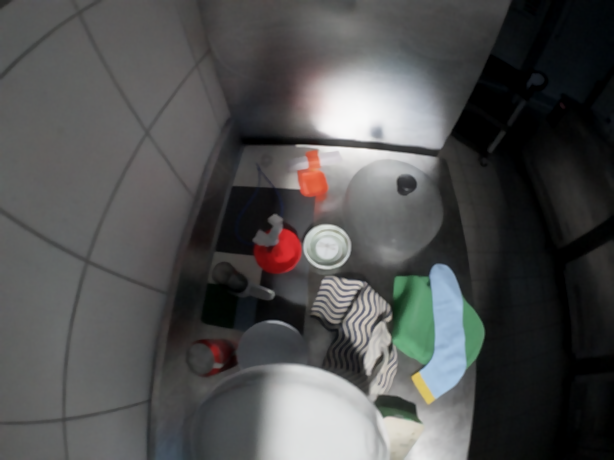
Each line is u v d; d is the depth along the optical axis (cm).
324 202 55.7
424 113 52.0
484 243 142.3
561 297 116.1
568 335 100.6
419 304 41.4
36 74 9.8
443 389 34.7
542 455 57.0
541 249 136.7
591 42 107.3
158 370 29.6
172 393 31.2
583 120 86.0
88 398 15.3
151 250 32.4
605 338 58.2
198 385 36.6
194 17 32.6
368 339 38.9
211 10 33.2
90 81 16.8
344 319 41.9
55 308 14.4
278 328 39.9
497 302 122.1
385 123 56.9
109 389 19.3
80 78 15.3
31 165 11.9
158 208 33.9
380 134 60.5
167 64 29.8
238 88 50.8
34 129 11.5
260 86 50.2
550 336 104.0
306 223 52.8
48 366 11.4
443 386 34.9
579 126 90.9
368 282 46.6
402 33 35.6
